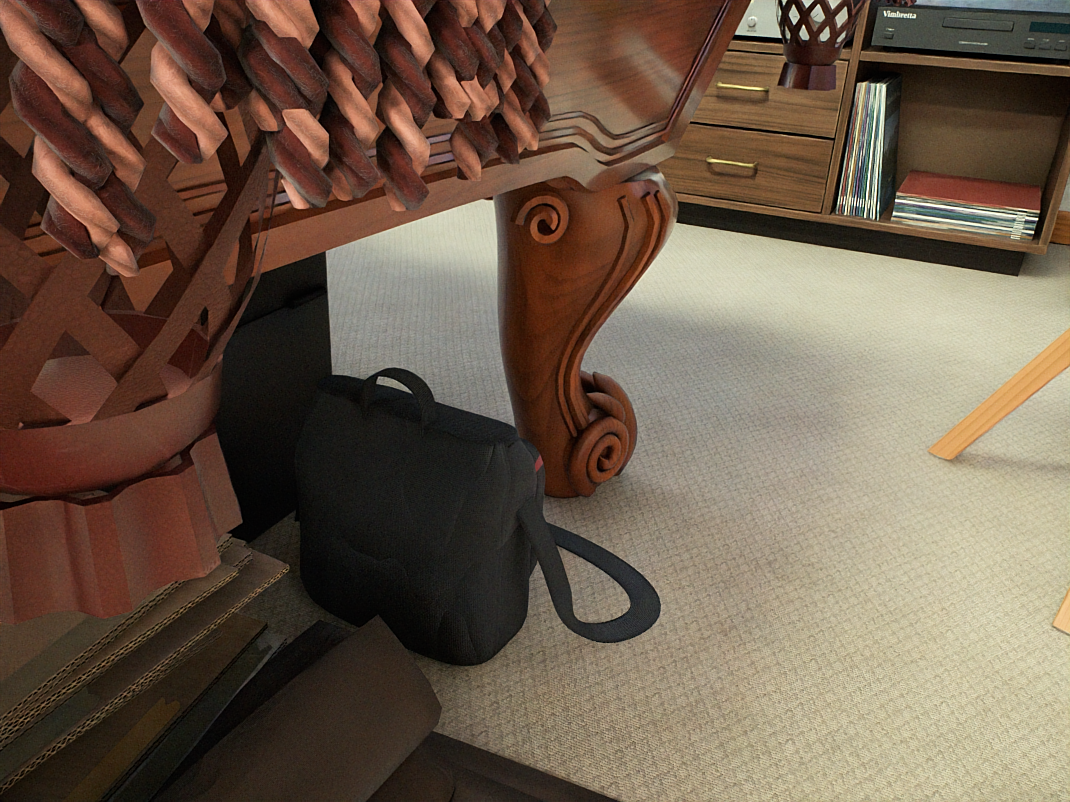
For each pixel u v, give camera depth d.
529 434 1.221
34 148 0.113
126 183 0.119
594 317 1.129
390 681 0.793
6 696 0.608
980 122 2.511
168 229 0.183
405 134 0.144
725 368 1.691
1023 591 1.124
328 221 0.533
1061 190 2.129
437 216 2.545
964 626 1.059
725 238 2.472
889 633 1.042
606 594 1.081
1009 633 1.052
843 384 1.649
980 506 1.296
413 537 0.911
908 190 2.333
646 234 1.072
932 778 0.859
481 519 0.872
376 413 0.926
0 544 0.211
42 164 0.111
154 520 0.226
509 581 0.939
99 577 0.217
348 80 0.133
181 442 0.221
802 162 2.347
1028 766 0.878
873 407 1.569
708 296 2.045
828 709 0.932
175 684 0.885
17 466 0.201
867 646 1.020
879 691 0.958
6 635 0.660
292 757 0.706
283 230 0.498
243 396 1.064
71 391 0.236
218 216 0.249
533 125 0.195
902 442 1.459
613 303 1.119
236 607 0.760
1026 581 1.142
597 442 1.217
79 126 0.111
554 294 1.095
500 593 0.930
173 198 0.180
